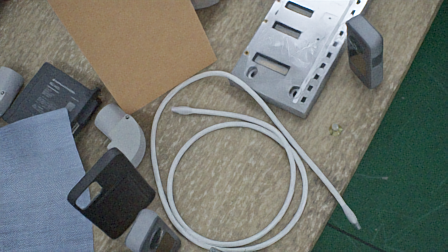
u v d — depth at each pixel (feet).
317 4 3.160
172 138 3.113
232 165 3.026
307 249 2.850
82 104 3.122
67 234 3.017
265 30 3.155
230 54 3.211
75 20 2.622
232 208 2.960
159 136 3.126
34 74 3.342
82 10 2.617
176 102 3.170
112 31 2.772
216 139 3.079
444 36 5.949
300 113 3.009
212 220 2.955
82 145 3.170
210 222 2.954
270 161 3.006
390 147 5.687
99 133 3.177
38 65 3.356
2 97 3.184
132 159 2.980
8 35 3.448
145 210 2.626
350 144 2.976
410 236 5.411
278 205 2.933
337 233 5.514
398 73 3.052
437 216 5.430
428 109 5.747
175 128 3.127
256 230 2.911
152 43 2.934
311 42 3.102
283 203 2.933
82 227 3.023
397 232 5.439
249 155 3.030
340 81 3.082
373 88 3.046
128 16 2.765
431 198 5.487
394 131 5.729
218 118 3.112
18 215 3.081
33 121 3.087
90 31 2.703
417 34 3.102
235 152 3.044
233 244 2.885
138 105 3.166
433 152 5.614
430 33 5.980
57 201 3.075
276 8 3.186
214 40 3.249
